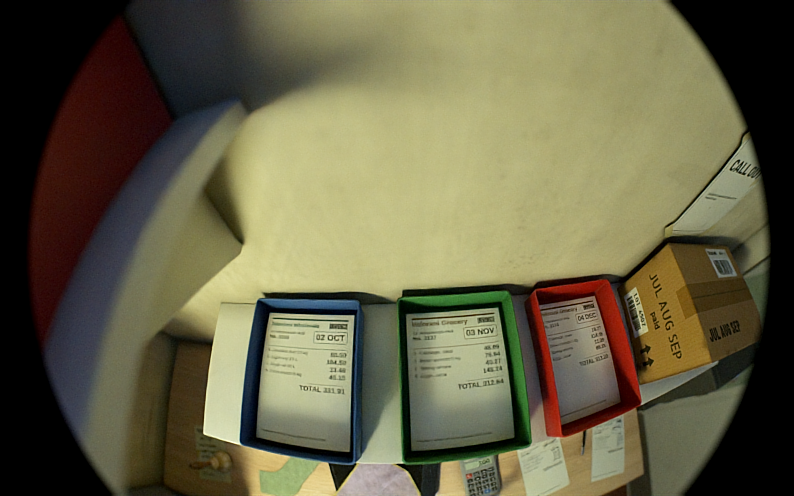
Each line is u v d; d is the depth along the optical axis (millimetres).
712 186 191
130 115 97
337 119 176
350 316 414
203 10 87
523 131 183
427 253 328
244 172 208
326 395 347
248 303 453
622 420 578
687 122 137
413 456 309
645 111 143
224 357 392
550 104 159
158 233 87
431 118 178
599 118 161
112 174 92
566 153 197
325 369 369
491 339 390
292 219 266
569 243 317
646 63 109
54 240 57
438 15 113
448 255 333
